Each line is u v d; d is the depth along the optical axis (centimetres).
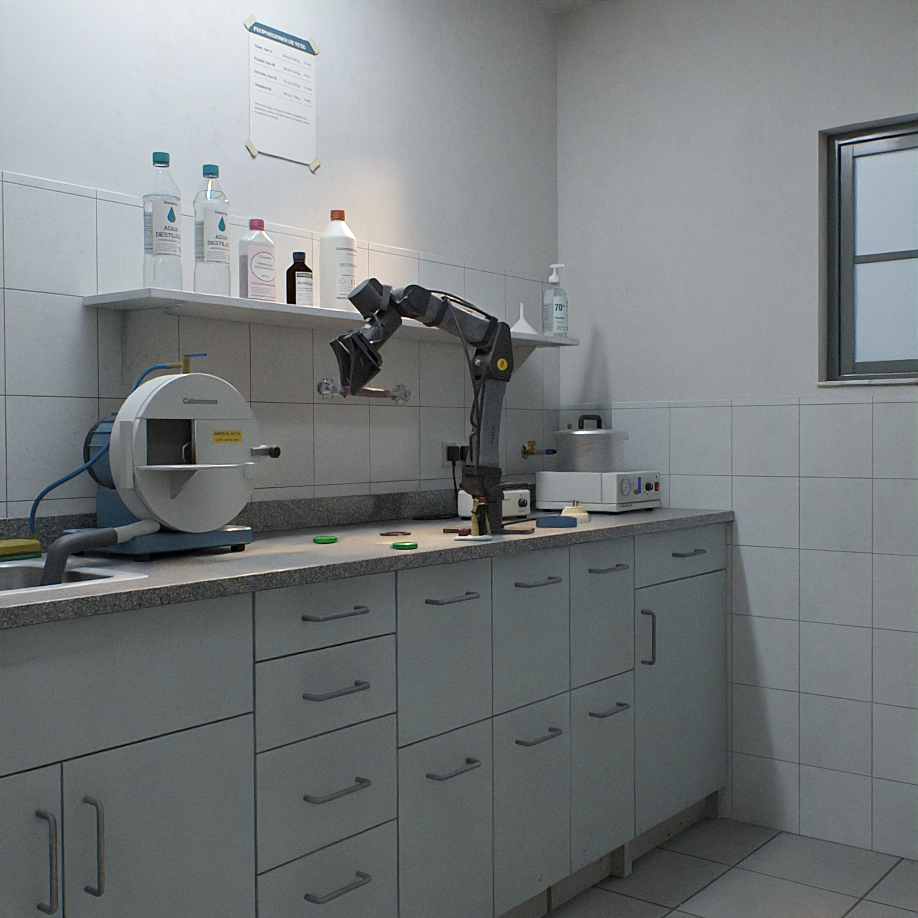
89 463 203.2
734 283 320.5
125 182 230.1
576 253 353.3
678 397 332.2
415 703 213.6
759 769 317.7
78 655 156.2
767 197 313.9
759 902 266.2
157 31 236.1
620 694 274.9
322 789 194.1
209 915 174.8
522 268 342.3
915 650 290.5
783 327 311.7
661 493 335.4
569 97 353.9
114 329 227.4
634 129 339.7
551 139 354.4
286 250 264.4
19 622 146.7
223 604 176.6
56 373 217.2
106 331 225.9
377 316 235.1
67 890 155.2
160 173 236.9
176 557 203.1
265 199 260.2
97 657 158.7
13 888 148.8
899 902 265.6
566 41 354.2
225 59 250.5
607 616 269.7
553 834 251.7
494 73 330.3
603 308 347.6
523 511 290.5
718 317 323.8
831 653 304.2
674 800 297.8
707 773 313.4
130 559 200.2
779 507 312.6
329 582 195.1
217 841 175.9
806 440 307.4
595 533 260.7
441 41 310.7
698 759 308.9
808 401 306.9
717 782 318.5
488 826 232.3
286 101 264.7
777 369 313.0
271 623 184.6
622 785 276.0
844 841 303.0
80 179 221.9
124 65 229.7
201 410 204.2
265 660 184.5
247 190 255.9
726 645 322.5
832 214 309.7
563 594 254.3
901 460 291.8
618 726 274.2
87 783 157.5
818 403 305.2
